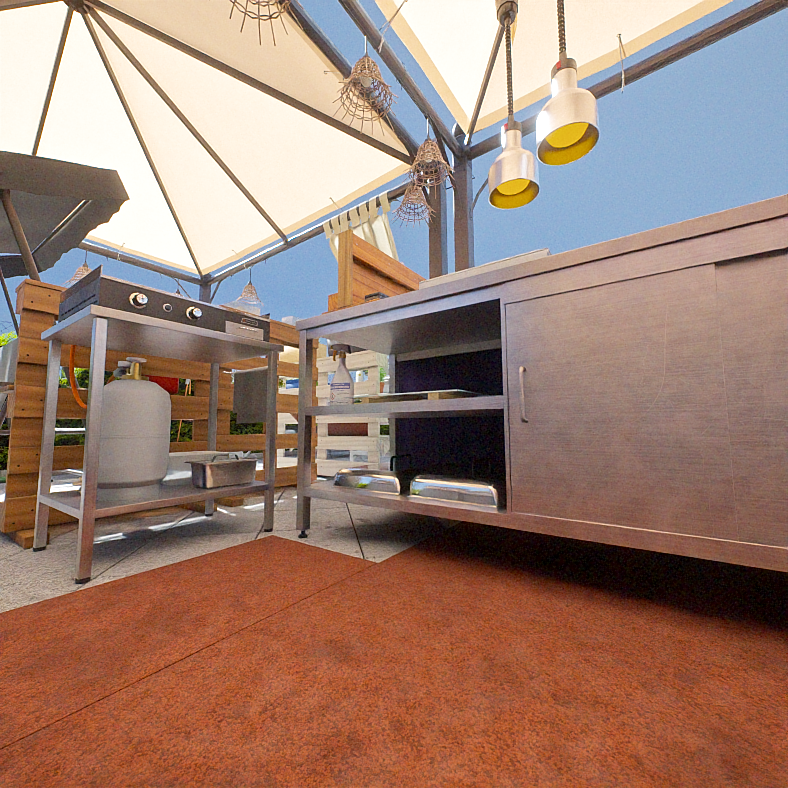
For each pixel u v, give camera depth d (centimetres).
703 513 76.1
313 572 110.0
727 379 76.7
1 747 50.5
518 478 98.3
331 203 278.7
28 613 86.8
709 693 59.8
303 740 51.1
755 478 73.3
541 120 119.1
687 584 100.6
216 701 58.5
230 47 195.0
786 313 72.4
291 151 252.7
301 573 109.3
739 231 75.5
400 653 70.5
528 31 169.8
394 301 124.8
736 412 75.6
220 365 215.5
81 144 269.2
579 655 69.7
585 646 72.5
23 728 53.6
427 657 69.2
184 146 275.5
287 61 182.0
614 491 85.4
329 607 88.6
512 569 111.5
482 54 178.8
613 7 155.4
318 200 279.6
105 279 116.3
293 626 80.2
